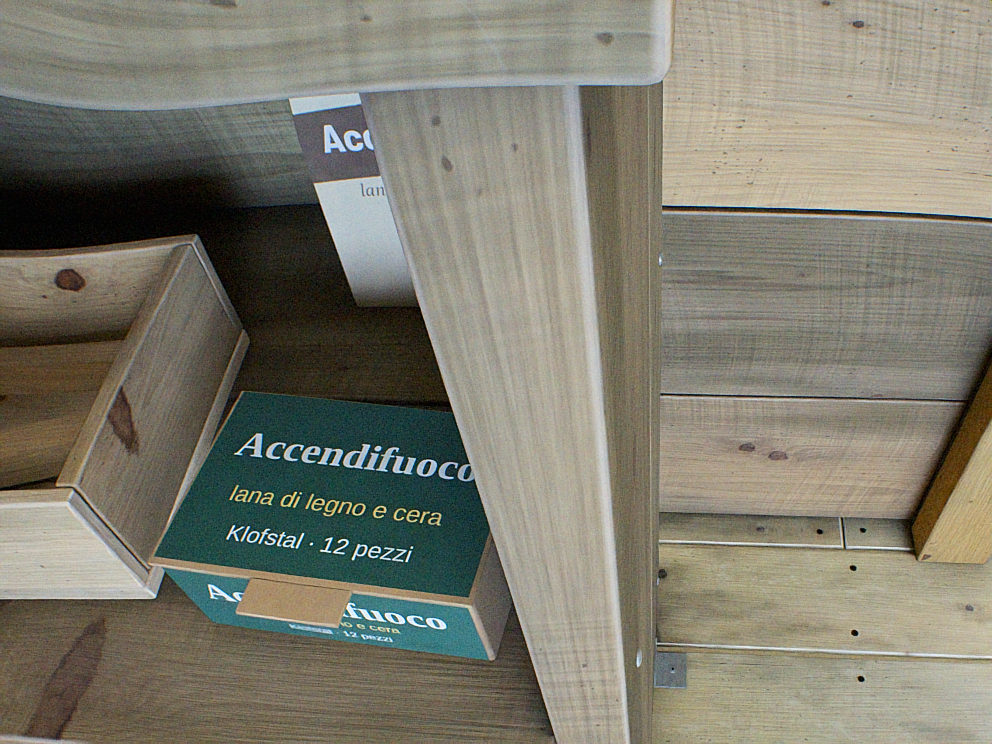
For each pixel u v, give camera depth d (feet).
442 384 1.378
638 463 0.970
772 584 2.939
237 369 1.395
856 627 2.838
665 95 1.723
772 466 2.797
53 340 1.379
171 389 1.186
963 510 2.691
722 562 2.994
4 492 0.956
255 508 1.019
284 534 0.997
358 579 0.959
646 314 1.064
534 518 0.580
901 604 2.887
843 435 2.643
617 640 0.751
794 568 2.976
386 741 1.032
